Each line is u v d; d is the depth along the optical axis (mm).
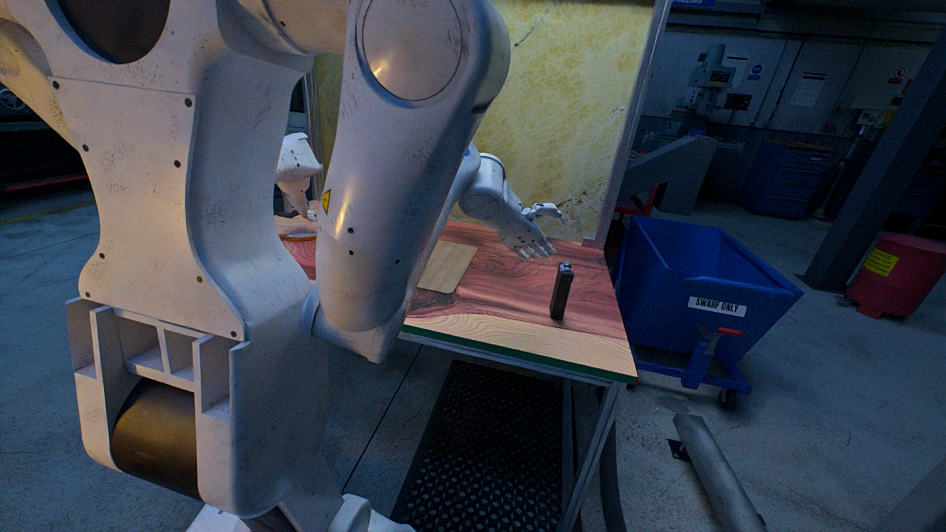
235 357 307
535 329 844
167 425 356
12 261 2223
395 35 217
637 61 1117
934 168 4499
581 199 1324
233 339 317
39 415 1319
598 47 1126
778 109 5104
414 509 1145
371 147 237
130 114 274
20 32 339
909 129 2506
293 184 937
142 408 365
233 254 330
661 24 1037
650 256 1661
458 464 1291
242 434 329
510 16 1146
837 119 5004
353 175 245
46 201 3124
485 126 1298
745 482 1351
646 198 5281
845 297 2863
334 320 336
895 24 4508
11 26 333
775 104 5089
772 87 5020
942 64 2361
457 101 223
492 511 1157
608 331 866
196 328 324
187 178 281
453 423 1458
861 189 2787
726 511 1093
